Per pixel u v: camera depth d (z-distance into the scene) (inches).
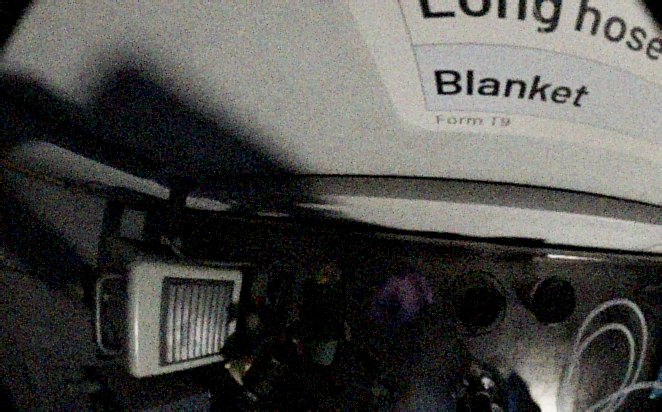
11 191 19.50
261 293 19.86
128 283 11.01
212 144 5.70
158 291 12.51
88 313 41.25
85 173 12.58
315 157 5.78
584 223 4.14
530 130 2.77
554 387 9.13
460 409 10.77
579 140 2.41
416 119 3.44
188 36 2.11
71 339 34.03
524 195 4.58
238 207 16.56
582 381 8.08
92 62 2.08
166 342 12.56
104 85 2.80
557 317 7.87
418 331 14.34
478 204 5.05
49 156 8.14
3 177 16.46
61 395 23.77
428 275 14.93
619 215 3.23
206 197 14.51
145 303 11.56
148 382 47.47
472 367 11.93
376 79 2.79
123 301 10.97
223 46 2.37
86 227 42.64
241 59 2.63
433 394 12.77
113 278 10.69
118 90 3.06
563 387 8.76
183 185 9.25
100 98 3.21
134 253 12.07
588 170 3.05
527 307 9.99
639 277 7.44
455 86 2.50
